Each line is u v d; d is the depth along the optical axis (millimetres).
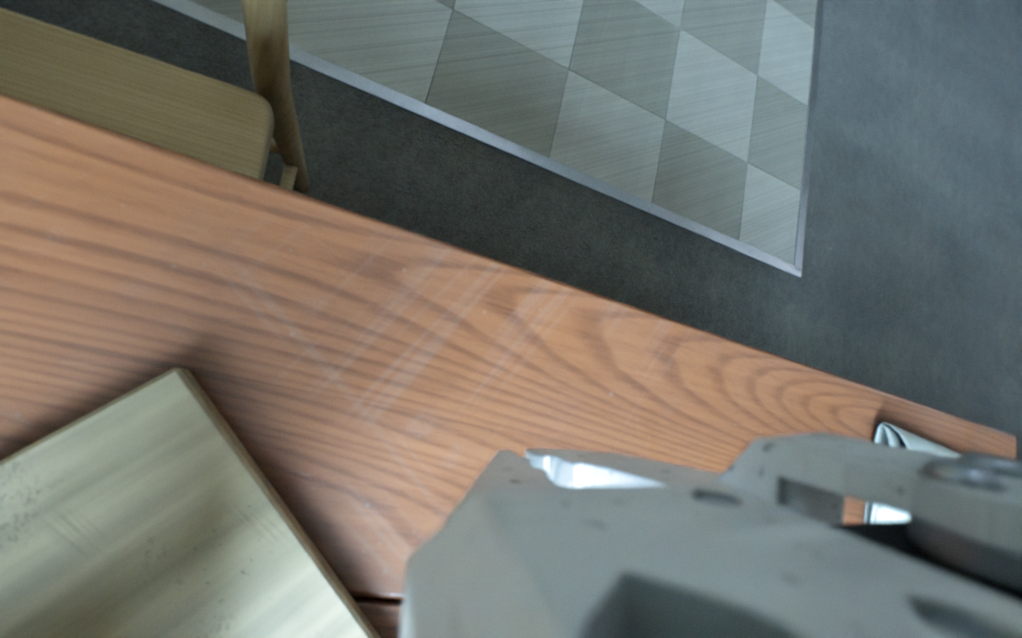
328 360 201
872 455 54
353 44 980
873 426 333
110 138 181
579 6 1225
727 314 1290
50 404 164
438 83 1043
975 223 1861
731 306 1300
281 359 194
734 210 1351
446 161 1027
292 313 198
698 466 269
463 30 1084
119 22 823
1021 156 2085
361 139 961
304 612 174
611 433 250
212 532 166
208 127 461
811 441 60
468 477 218
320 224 206
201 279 186
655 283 1208
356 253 211
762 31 1500
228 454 171
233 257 192
